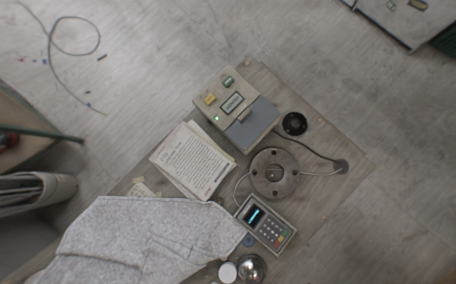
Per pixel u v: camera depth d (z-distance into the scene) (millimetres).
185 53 1852
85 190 1709
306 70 1787
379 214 1598
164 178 747
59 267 714
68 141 1775
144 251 695
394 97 1725
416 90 1727
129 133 1765
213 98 643
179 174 727
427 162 1641
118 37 1900
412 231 1574
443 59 1755
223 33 1867
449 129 1672
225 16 1890
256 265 656
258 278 647
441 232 1569
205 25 1885
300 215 712
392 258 1552
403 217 1589
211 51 1846
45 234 1606
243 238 703
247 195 728
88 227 725
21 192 1536
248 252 701
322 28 1838
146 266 680
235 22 1878
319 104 1740
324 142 745
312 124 755
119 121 1784
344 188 719
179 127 753
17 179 1420
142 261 684
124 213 730
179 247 699
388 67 1764
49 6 1952
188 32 1881
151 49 1871
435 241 1562
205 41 1862
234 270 674
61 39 1911
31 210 1683
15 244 1491
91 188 1710
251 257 675
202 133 749
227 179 738
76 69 1868
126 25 1915
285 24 1857
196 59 1840
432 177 1624
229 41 1853
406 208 1598
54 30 1923
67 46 1901
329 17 1851
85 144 1766
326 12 1859
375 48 1793
